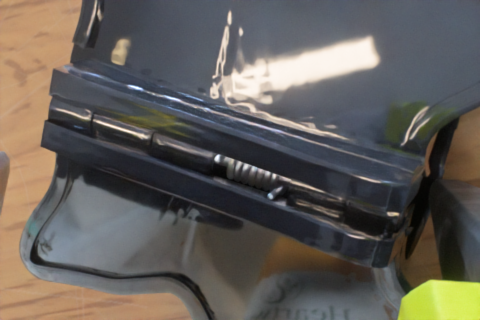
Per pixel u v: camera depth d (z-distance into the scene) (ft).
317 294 0.448
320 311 0.452
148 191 0.460
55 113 0.443
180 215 0.456
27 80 0.595
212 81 0.435
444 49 0.412
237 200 0.417
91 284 0.498
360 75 0.418
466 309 0.215
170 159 0.432
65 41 0.581
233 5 0.429
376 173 0.395
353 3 0.416
